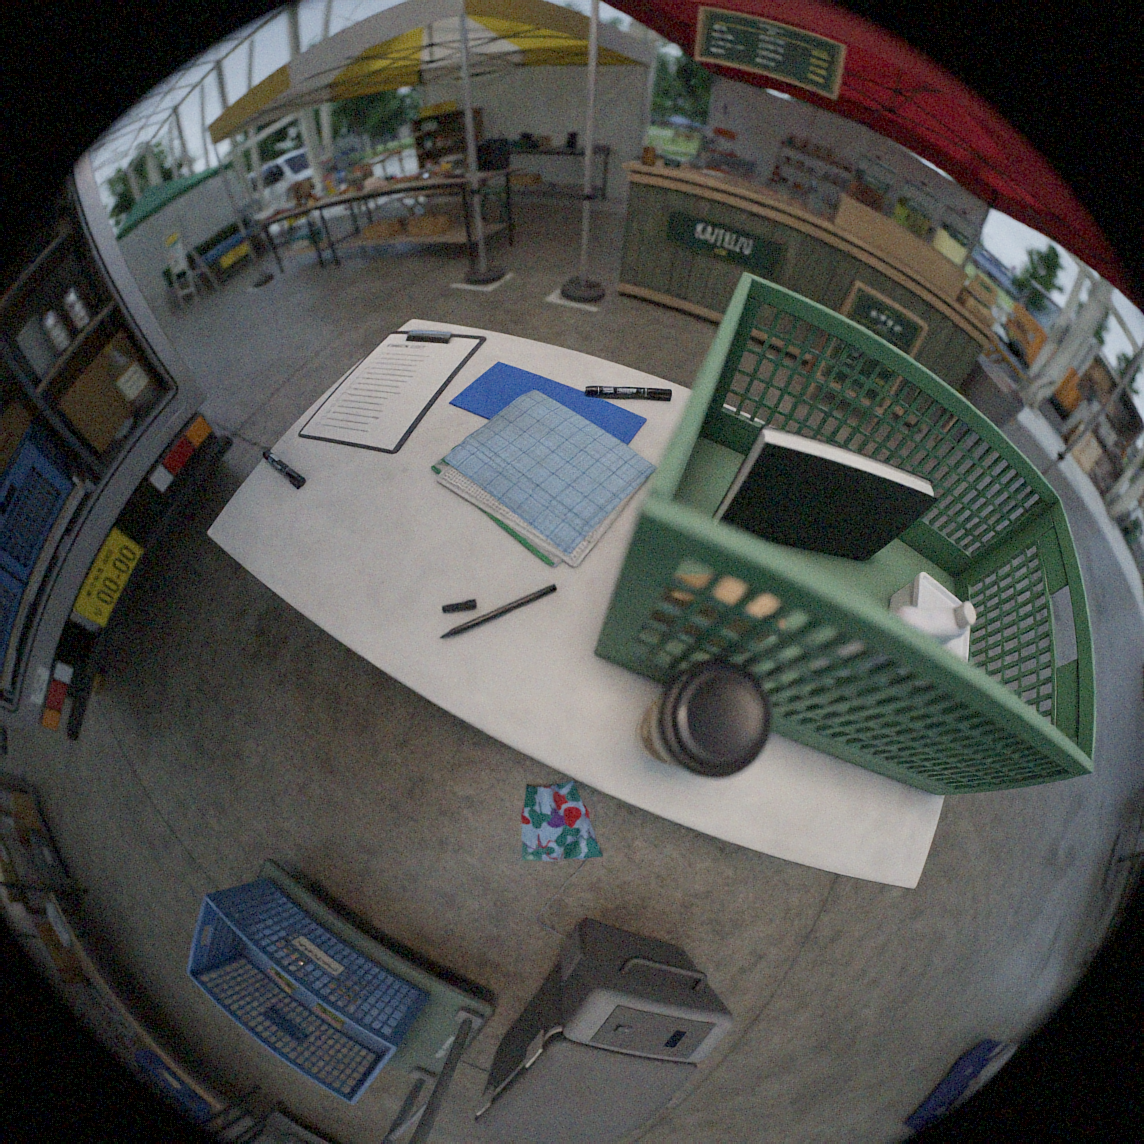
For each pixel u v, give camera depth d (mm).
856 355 1295
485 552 473
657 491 181
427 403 575
